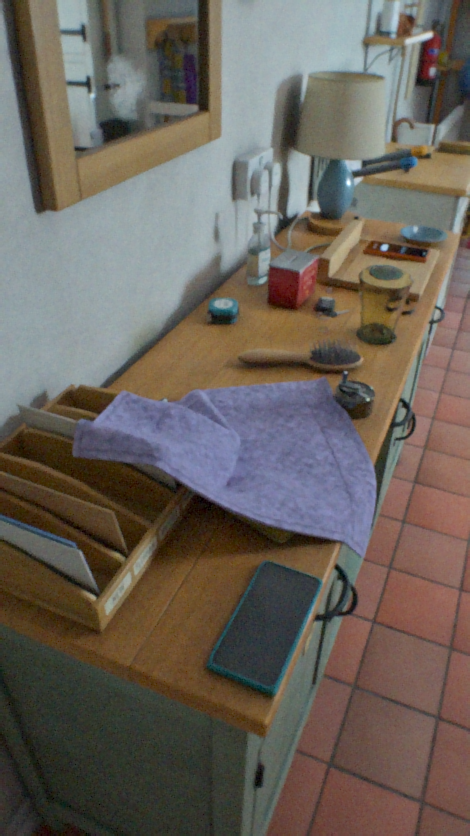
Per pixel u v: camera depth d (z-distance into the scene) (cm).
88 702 78.4
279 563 72.3
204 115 108.5
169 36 94.1
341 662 150.2
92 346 98.8
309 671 113.8
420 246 156.6
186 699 60.0
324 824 120.5
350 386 95.8
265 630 63.8
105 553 66.9
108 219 93.9
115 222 95.9
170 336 116.8
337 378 105.6
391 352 113.2
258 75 131.4
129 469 76.0
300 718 119.4
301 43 150.1
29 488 66.5
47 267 83.6
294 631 63.8
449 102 368.4
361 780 127.5
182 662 61.7
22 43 67.7
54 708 84.5
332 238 161.8
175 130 100.5
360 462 86.8
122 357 108.5
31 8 65.5
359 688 144.8
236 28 116.4
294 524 73.8
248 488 78.1
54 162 75.6
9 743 98.2
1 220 73.4
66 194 79.3
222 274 140.9
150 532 70.4
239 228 143.4
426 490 201.1
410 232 162.6
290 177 167.9
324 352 108.1
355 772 128.8
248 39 122.4
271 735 80.3
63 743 91.0
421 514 192.2
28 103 71.6
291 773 128.6
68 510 66.3
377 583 170.0
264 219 157.3
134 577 68.5
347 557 161.2
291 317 124.0
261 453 88.2
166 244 112.9
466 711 139.9
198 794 80.8
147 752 79.7
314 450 88.9
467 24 342.8
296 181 173.6
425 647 153.7
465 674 147.6
